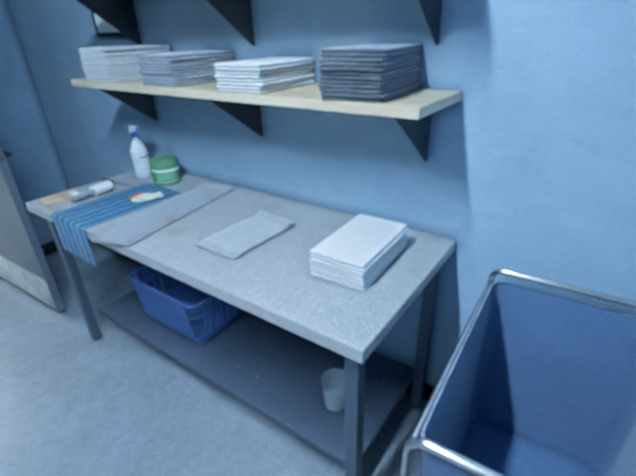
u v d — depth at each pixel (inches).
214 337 82.77
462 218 58.45
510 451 60.76
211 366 75.58
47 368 86.39
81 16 91.01
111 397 79.06
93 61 70.68
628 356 50.08
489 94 49.97
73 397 79.28
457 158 55.40
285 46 63.85
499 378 61.64
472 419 65.59
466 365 49.38
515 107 48.91
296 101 49.55
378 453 67.35
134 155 86.97
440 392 38.87
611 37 41.41
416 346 73.28
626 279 49.49
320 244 52.09
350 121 62.57
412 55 49.25
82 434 71.86
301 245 59.68
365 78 43.49
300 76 59.33
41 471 65.90
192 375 83.67
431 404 37.84
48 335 95.95
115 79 71.21
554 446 60.56
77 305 106.41
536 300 53.52
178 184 85.18
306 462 66.23
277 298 47.96
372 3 53.62
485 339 59.18
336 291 48.96
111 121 101.23
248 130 75.67
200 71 65.27
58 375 84.53
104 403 77.81
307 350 78.78
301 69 59.26
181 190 81.87
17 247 100.22
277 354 77.99
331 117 64.24
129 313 90.57
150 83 64.15
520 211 53.44
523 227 54.04
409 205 62.55
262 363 75.96
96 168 115.54
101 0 74.72
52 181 127.36
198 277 52.49
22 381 83.28
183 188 82.90
